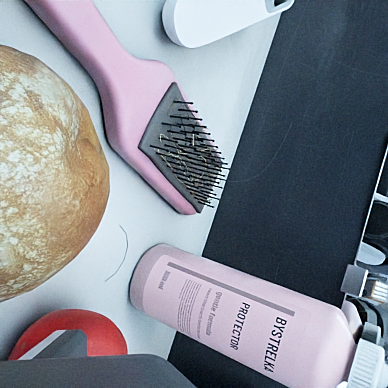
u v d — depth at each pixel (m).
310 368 0.206
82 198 0.132
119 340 0.191
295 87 0.372
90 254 0.230
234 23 0.256
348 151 0.333
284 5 0.290
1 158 0.105
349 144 0.335
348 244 0.315
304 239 0.332
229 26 0.253
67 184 0.122
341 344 0.211
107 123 0.208
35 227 0.116
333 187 0.332
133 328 0.293
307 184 0.343
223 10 0.244
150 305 0.263
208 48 0.291
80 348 0.099
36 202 0.113
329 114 0.350
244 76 0.357
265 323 0.222
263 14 0.275
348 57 0.355
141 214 0.267
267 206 0.354
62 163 0.120
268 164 0.365
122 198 0.244
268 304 0.228
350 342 0.217
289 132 0.363
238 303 0.233
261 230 0.351
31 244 0.118
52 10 0.155
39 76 0.121
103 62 0.183
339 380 0.213
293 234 0.337
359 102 0.340
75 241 0.137
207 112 0.313
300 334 0.212
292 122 0.364
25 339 0.178
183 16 0.222
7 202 0.108
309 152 0.349
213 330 0.237
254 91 0.386
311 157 0.347
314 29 0.378
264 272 0.340
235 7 0.251
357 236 0.313
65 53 0.181
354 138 0.334
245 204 0.365
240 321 0.228
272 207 0.352
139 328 0.301
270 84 0.385
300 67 0.375
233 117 0.358
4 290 0.129
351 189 0.324
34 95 0.115
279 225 0.345
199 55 0.282
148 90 0.217
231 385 0.329
